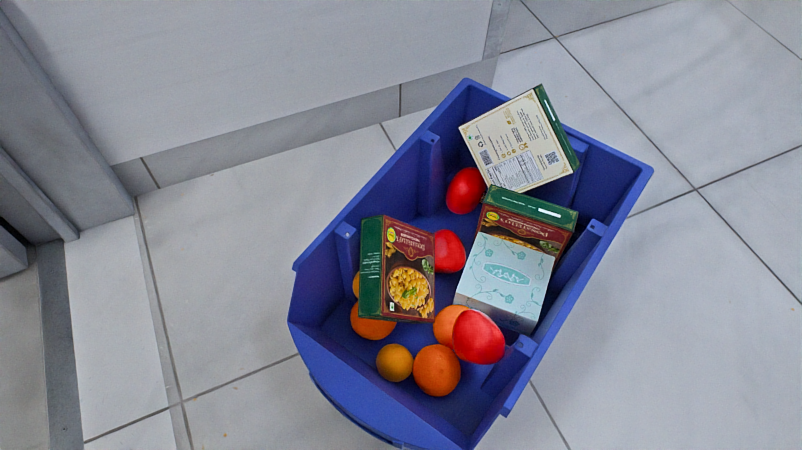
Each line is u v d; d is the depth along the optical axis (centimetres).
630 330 80.0
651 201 93.1
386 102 98.2
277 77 83.9
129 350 76.7
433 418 67.7
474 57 98.2
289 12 75.8
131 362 75.8
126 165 85.5
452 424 71.4
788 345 79.2
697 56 114.5
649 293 83.4
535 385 75.2
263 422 71.7
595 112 104.7
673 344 78.9
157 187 91.9
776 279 85.2
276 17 75.6
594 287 83.8
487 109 83.5
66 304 80.2
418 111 103.8
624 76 110.5
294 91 87.5
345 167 95.9
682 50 115.4
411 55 91.6
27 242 86.0
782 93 108.7
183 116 82.5
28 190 75.1
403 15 84.2
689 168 97.4
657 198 93.5
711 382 75.9
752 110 105.9
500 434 71.5
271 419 71.9
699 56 114.5
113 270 83.6
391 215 81.2
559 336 79.2
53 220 81.3
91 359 75.9
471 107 85.1
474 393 73.7
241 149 92.8
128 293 81.6
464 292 75.8
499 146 77.8
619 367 76.8
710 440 71.6
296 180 94.0
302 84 87.0
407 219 87.5
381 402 63.6
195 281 82.9
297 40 80.0
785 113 105.6
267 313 80.2
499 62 112.1
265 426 71.4
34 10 62.3
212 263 84.7
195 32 72.4
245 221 89.1
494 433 71.5
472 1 87.6
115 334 78.0
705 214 91.9
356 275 73.5
